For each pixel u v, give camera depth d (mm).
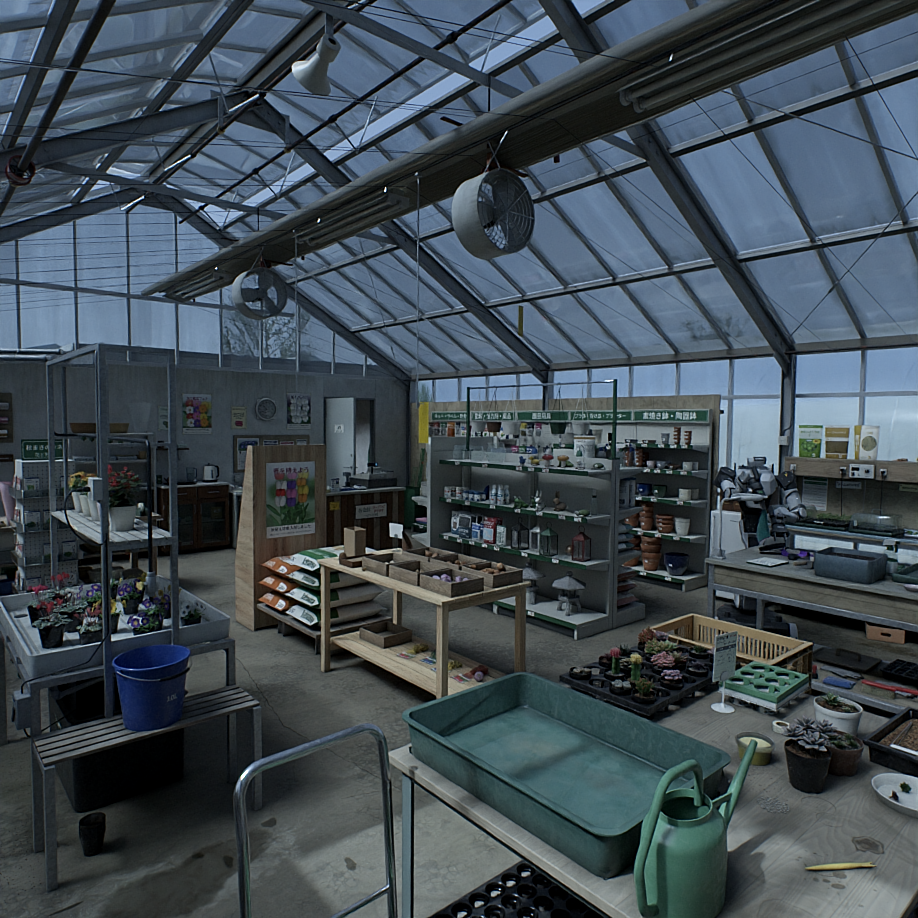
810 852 1386
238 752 3269
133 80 4586
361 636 4368
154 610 3095
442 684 3381
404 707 3800
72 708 3142
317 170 6206
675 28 2492
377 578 3807
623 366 7564
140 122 5186
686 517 6858
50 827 2287
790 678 2205
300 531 5357
